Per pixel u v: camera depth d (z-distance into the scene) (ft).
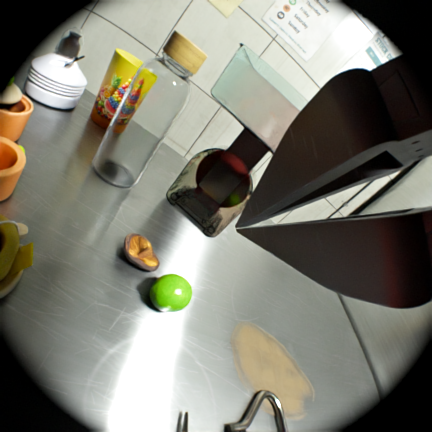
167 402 0.514
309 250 0.204
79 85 1.041
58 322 0.482
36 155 0.768
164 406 0.502
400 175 2.153
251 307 1.013
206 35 1.504
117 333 0.561
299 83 1.694
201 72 1.657
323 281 0.190
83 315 0.534
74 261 0.616
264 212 0.279
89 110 1.262
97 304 0.579
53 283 0.534
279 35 1.492
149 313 0.666
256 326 0.944
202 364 0.658
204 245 1.105
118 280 0.673
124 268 0.717
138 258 0.728
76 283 0.578
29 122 0.848
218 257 1.114
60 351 0.443
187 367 0.620
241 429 0.545
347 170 0.181
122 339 0.559
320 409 0.816
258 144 0.936
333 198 2.328
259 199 0.275
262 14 1.414
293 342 1.031
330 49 1.532
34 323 0.442
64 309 0.512
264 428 0.614
